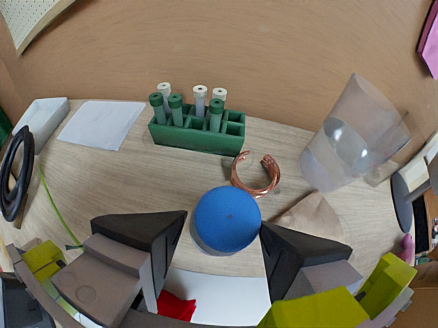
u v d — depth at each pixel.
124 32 0.178
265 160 0.215
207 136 0.192
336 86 0.201
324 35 0.140
